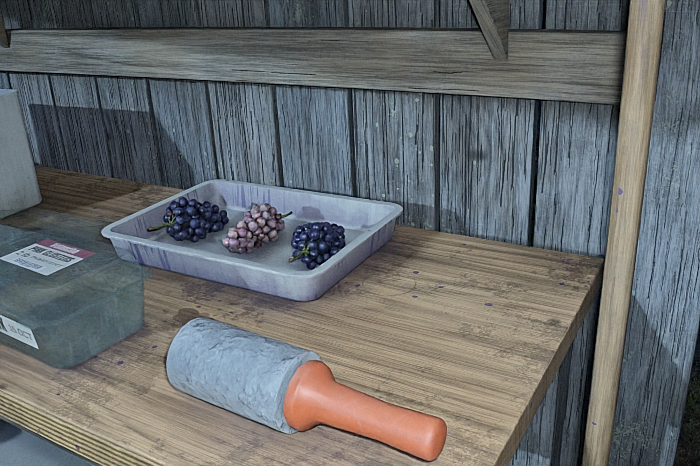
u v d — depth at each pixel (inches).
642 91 19.87
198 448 22.36
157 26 47.95
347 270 33.44
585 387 40.64
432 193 41.32
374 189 43.39
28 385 26.23
